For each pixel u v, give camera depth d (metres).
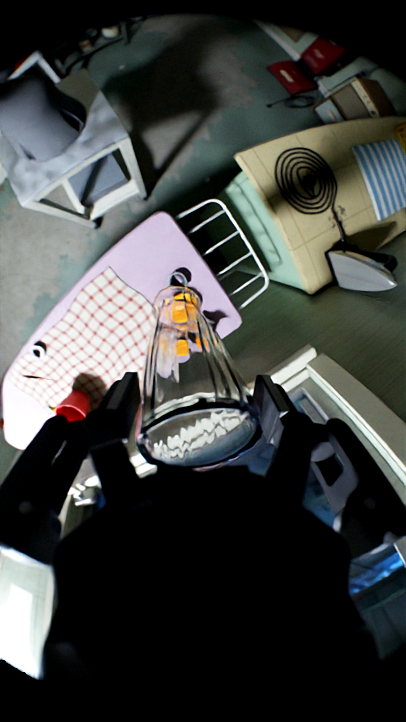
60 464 0.075
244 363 0.544
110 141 0.340
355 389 0.290
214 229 0.999
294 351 0.461
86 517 0.504
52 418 0.073
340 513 0.052
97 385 0.607
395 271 0.397
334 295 0.504
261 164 0.354
